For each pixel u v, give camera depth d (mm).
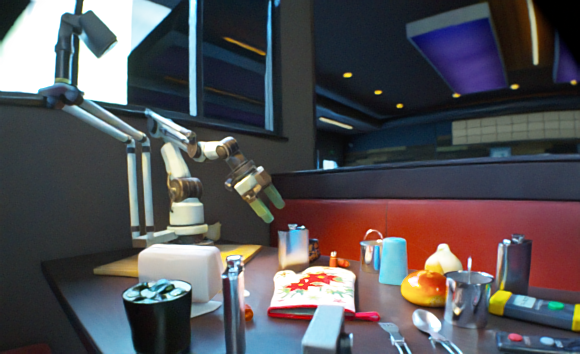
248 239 1635
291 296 528
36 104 867
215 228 1252
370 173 1300
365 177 1318
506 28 3077
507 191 946
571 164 802
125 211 1141
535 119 5766
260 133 1637
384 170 1256
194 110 1415
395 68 4619
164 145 904
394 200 1214
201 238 897
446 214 1066
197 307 511
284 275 657
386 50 3989
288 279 636
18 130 849
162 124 918
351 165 10481
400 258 635
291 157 1876
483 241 982
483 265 987
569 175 810
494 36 2856
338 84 5401
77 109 505
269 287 644
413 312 489
